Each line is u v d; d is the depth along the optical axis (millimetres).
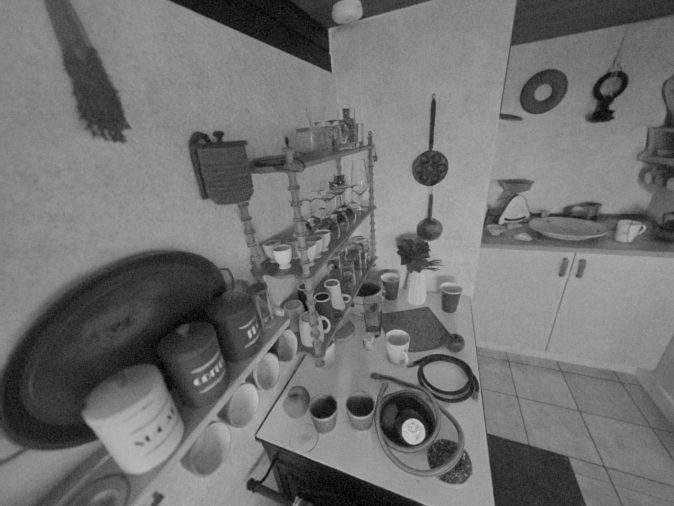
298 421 829
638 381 1677
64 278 371
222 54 593
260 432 809
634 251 1369
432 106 1063
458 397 852
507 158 1907
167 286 497
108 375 415
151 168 470
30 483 344
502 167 1940
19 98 321
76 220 379
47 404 352
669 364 1490
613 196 1779
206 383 448
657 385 1540
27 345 325
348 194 1365
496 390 1710
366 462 708
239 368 533
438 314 1237
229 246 655
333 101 1169
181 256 507
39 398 344
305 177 984
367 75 1119
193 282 549
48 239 354
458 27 954
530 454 1367
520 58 1673
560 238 1574
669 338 1491
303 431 799
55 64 348
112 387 360
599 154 1720
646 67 1502
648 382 1602
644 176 1685
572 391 1657
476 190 1143
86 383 390
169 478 549
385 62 1076
